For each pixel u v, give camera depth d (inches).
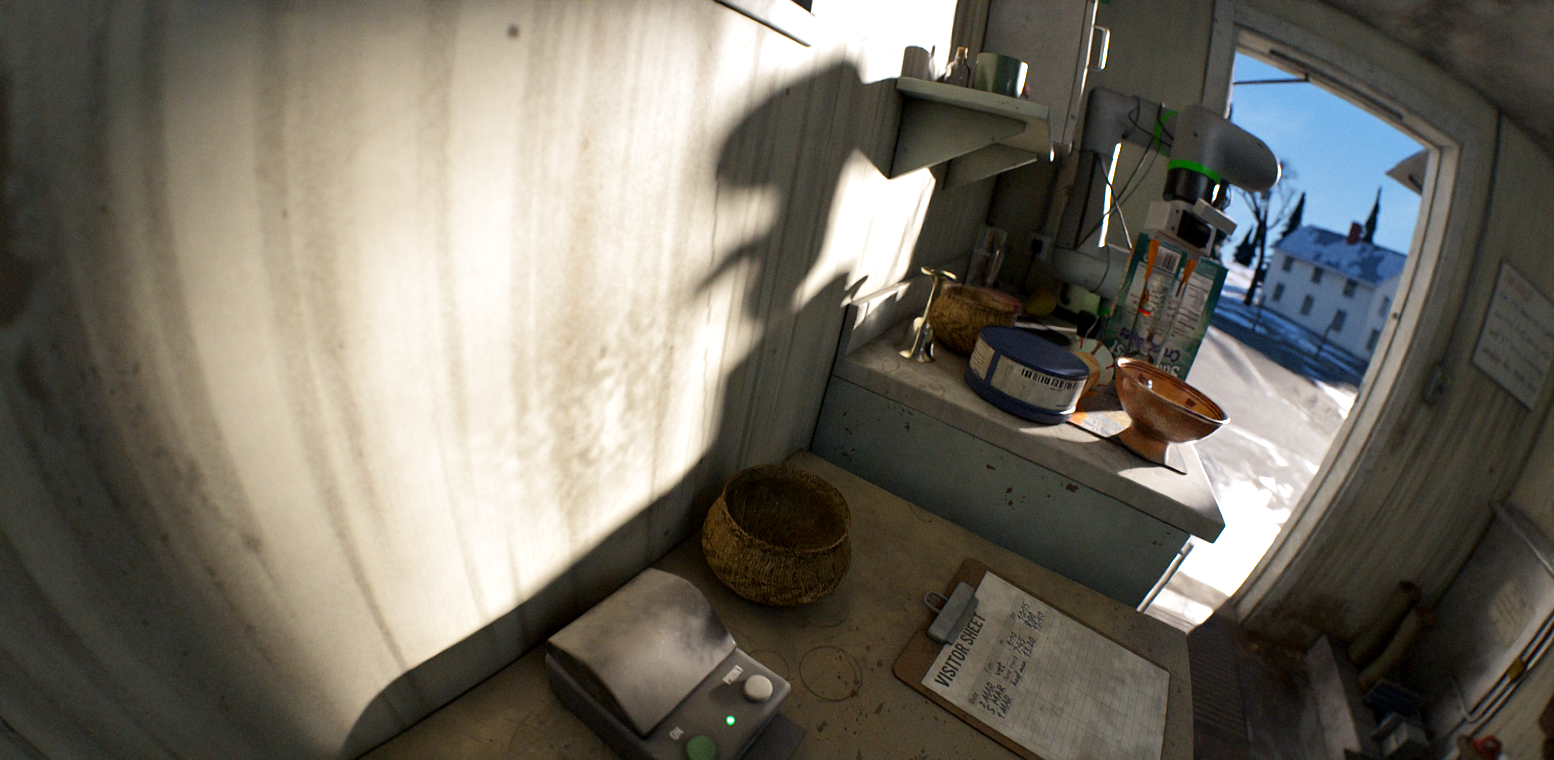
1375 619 28.26
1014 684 15.58
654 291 14.29
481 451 11.22
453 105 7.66
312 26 5.06
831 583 17.70
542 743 12.28
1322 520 38.04
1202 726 34.00
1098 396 29.29
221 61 4.18
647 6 9.95
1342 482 35.63
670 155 12.66
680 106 12.19
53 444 3.28
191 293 5.04
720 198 15.07
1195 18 36.86
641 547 19.16
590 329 12.81
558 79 9.14
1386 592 28.92
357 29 5.66
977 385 26.49
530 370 11.65
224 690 6.36
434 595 11.24
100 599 4.00
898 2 19.65
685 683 12.54
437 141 7.72
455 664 12.59
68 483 3.54
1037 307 46.68
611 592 18.58
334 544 8.46
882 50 20.08
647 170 12.23
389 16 5.97
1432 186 20.71
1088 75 48.76
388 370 8.58
